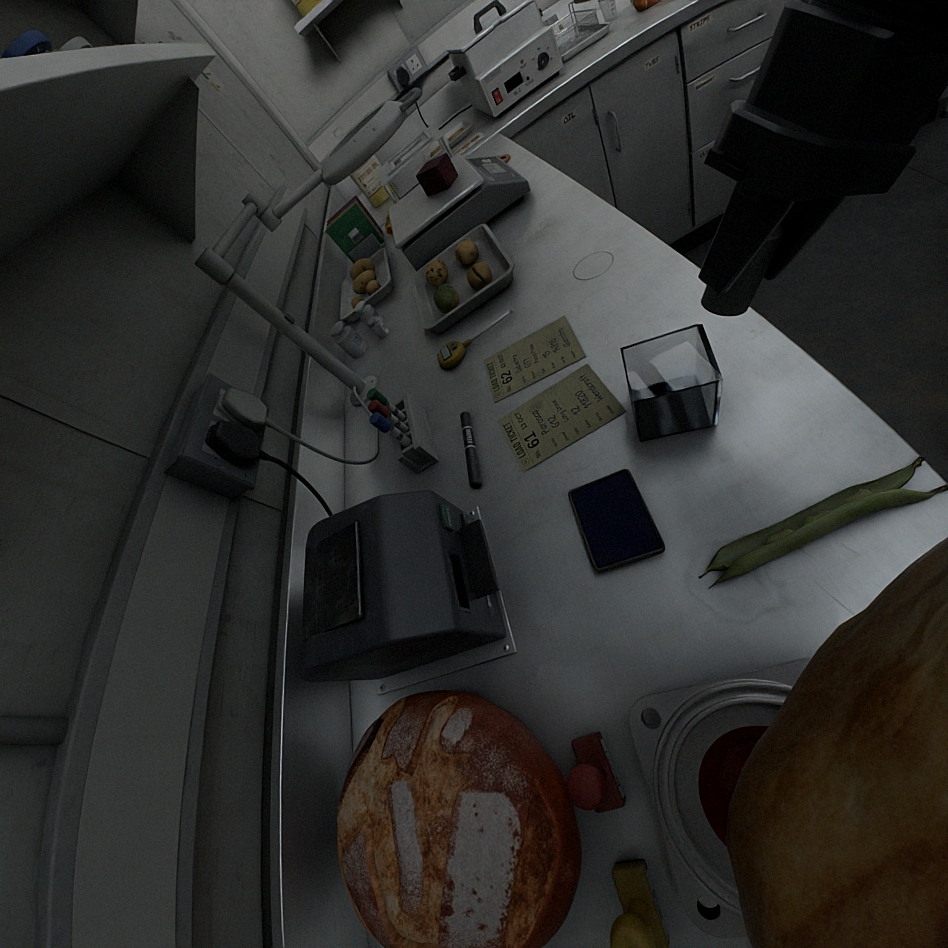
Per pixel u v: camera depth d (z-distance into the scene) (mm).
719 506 321
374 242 1046
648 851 246
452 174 739
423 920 218
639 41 888
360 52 1186
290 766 340
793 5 101
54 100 196
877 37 86
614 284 504
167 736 264
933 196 1078
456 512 403
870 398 990
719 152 141
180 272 540
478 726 276
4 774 188
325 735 390
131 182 492
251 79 1168
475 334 624
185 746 271
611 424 414
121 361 397
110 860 196
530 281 608
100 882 185
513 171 751
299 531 497
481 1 1107
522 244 672
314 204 1260
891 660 58
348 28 1119
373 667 346
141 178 492
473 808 237
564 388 470
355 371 802
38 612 248
